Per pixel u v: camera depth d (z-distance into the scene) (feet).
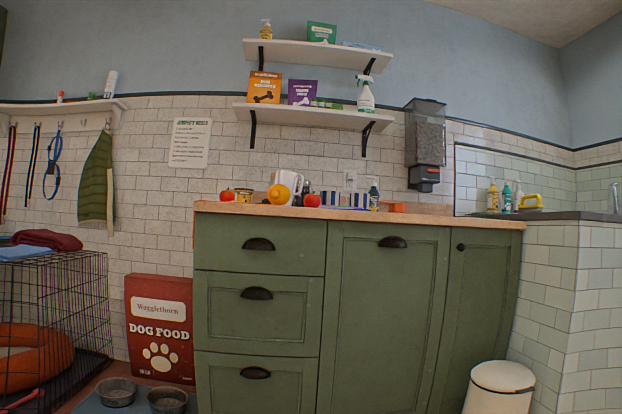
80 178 4.761
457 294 3.525
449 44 5.883
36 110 4.506
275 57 5.241
